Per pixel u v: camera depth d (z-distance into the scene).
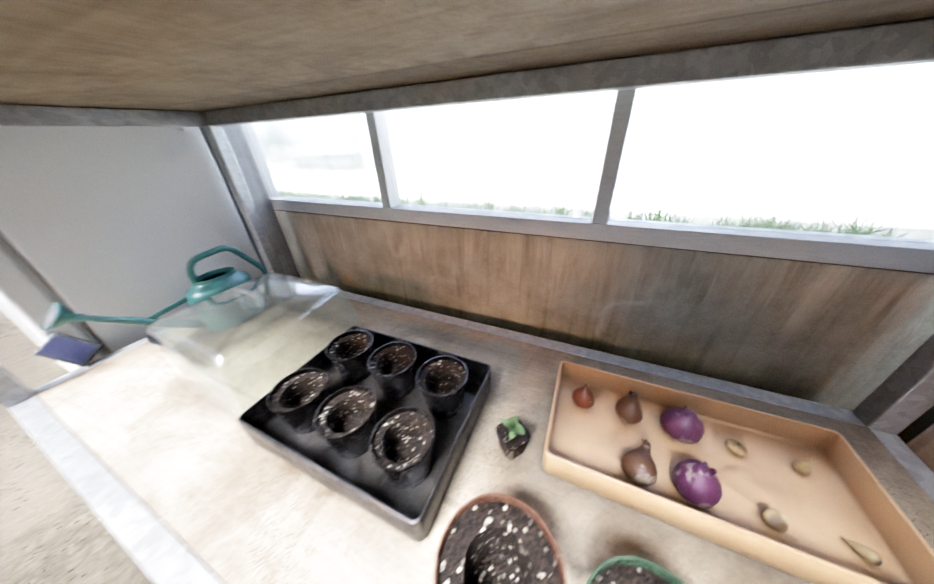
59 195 0.616
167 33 0.224
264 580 0.320
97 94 0.456
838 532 0.333
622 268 0.625
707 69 0.340
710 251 0.543
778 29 0.282
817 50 0.301
